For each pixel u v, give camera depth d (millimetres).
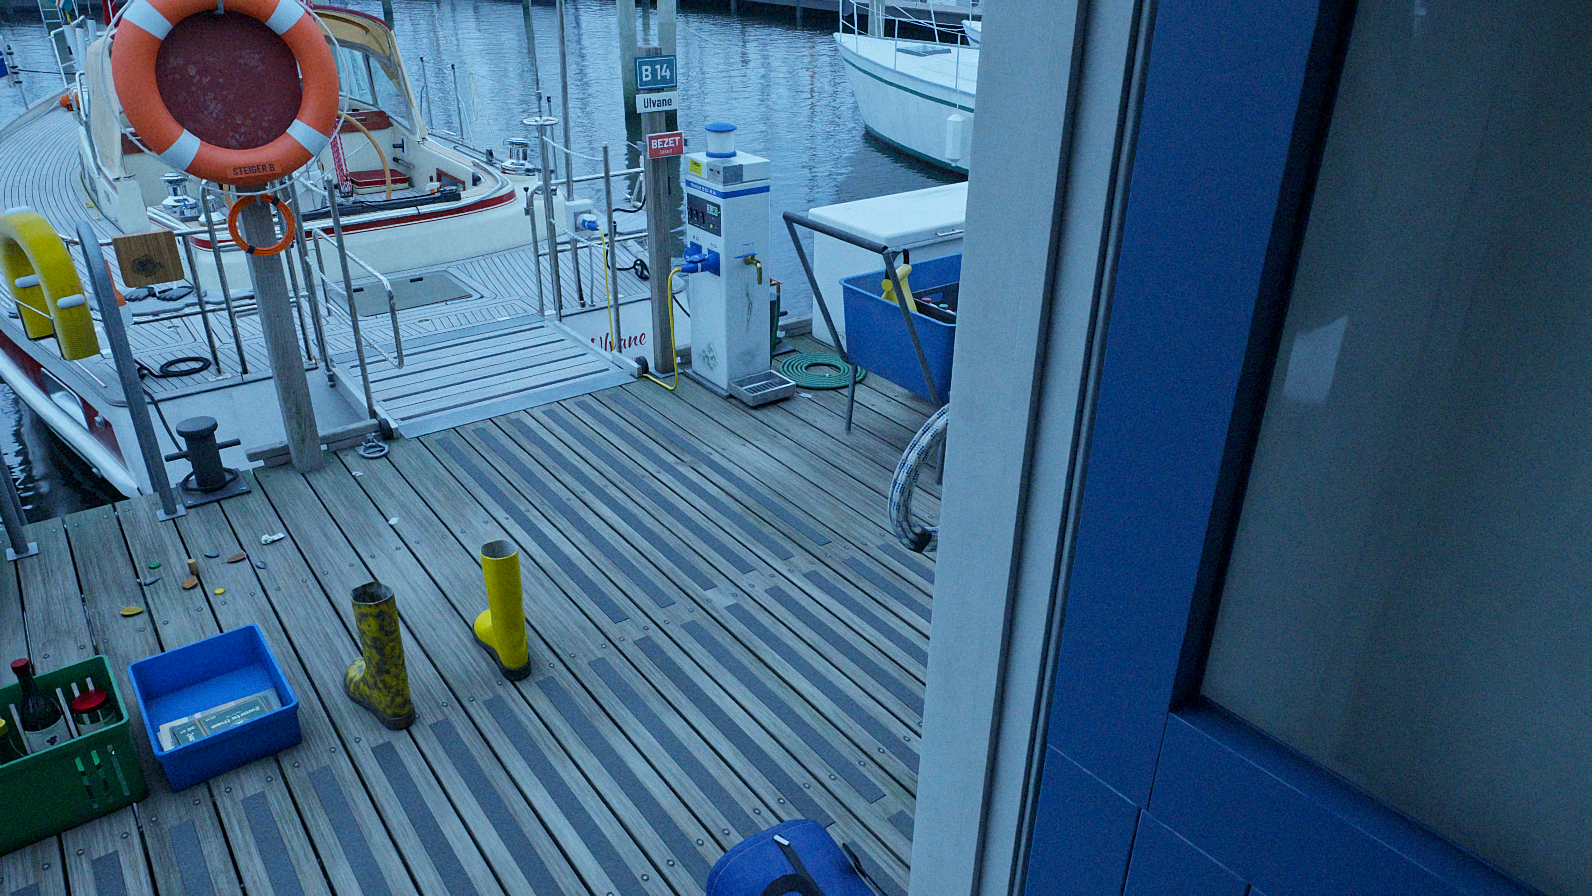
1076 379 852
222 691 2699
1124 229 739
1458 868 692
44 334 4374
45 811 2250
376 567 3224
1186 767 827
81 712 2417
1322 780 761
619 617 3004
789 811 2364
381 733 2576
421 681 2751
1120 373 774
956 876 1178
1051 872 989
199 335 4951
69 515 3482
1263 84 635
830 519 3505
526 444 3974
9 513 3203
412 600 3072
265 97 3242
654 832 2306
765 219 4167
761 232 4178
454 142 9080
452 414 4194
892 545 3360
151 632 2925
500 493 3635
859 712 2656
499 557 2716
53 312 4077
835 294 4776
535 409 4253
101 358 4688
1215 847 826
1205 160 677
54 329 4133
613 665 2815
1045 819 975
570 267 5947
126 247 4081
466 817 2340
